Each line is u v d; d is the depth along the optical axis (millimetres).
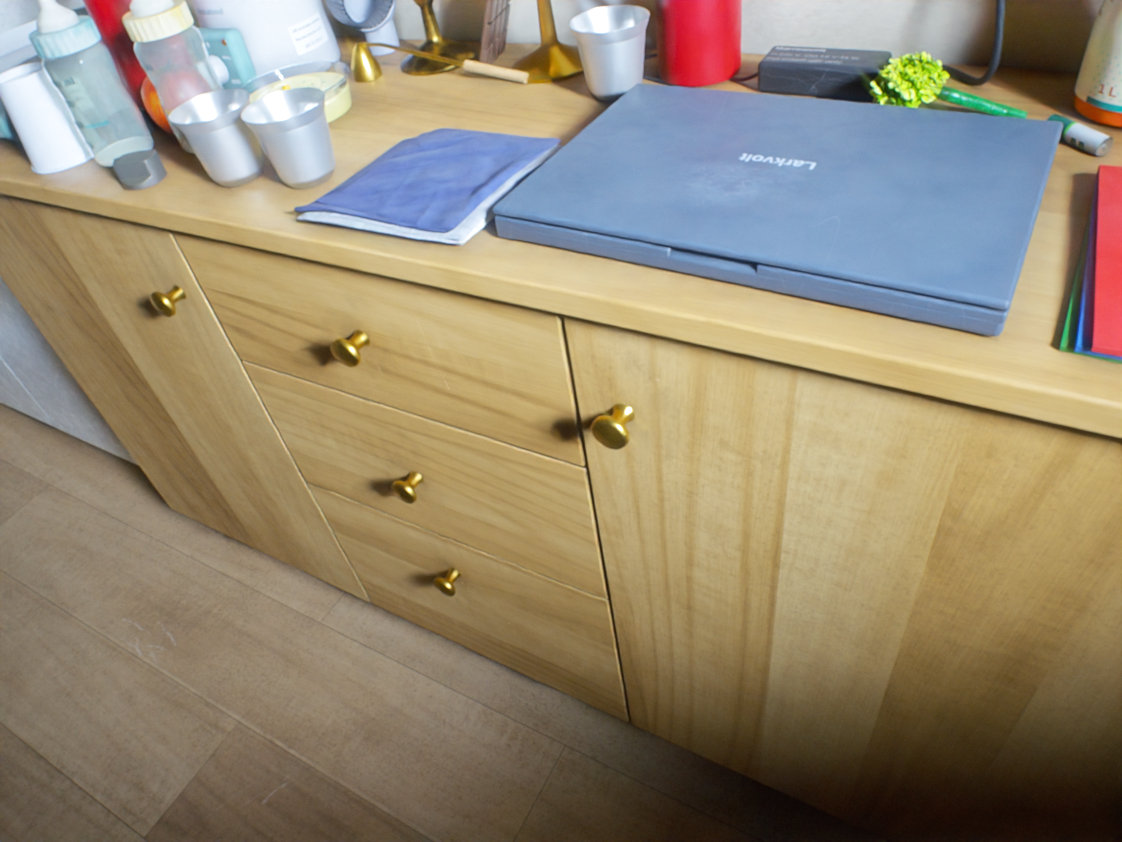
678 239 480
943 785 702
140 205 702
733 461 552
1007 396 396
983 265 419
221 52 820
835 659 653
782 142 554
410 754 1117
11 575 1482
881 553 539
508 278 525
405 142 694
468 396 663
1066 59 639
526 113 725
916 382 418
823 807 858
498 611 940
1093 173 519
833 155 530
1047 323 418
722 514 598
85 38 704
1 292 1278
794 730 772
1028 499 447
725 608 685
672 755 1064
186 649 1303
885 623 588
